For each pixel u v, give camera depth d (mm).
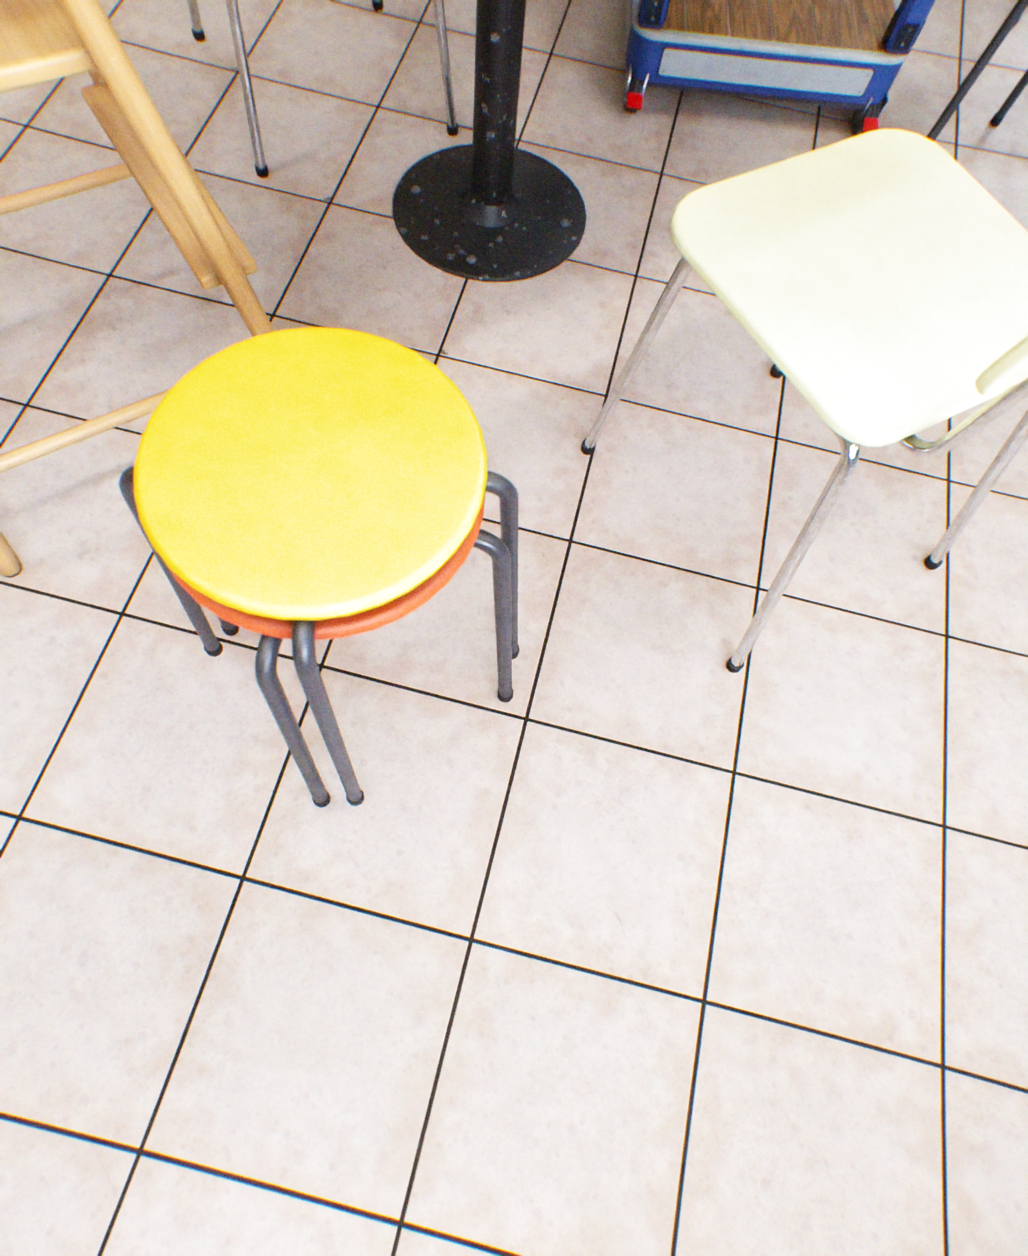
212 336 1327
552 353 1366
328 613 609
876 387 791
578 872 1016
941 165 939
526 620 1155
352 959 954
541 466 1268
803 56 1518
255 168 1479
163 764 1032
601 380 1350
